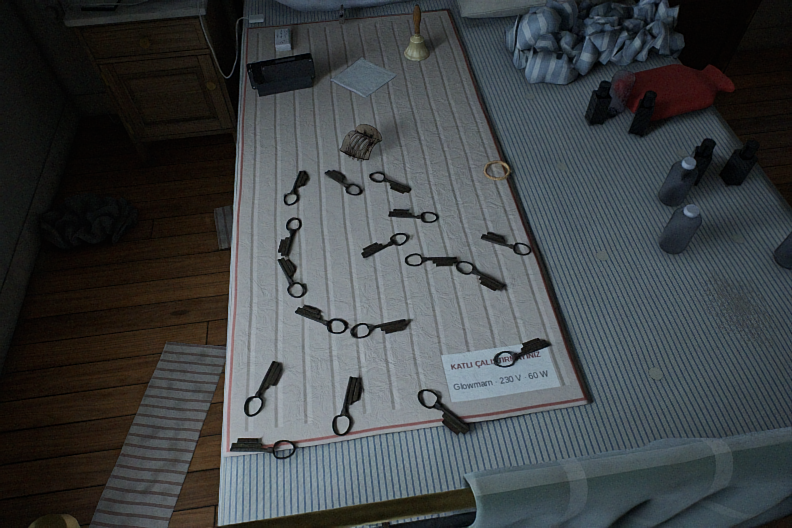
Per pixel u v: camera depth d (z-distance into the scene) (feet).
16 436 5.286
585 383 3.586
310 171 4.771
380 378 3.617
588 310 3.915
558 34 5.326
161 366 5.692
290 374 3.643
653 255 4.197
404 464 3.299
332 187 4.653
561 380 3.585
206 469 5.087
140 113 6.856
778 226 4.339
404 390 3.563
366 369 3.657
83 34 5.956
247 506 3.174
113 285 6.329
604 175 4.707
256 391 3.572
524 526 2.464
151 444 5.215
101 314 6.087
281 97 5.386
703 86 5.125
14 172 6.361
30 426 5.343
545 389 3.550
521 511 2.159
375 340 3.784
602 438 3.372
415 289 4.028
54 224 6.667
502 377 3.606
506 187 4.616
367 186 4.654
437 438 3.385
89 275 6.406
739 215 4.421
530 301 3.947
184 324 6.008
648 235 4.307
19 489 4.994
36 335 5.942
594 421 3.434
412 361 3.686
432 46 5.861
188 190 7.194
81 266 6.485
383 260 4.190
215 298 6.190
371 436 3.405
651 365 3.672
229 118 7.072
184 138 7.801
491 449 3.346
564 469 2.194
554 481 2.151
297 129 5.101
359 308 3.939
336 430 3.411
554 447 3.342
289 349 3.753
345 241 4.305
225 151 7.626
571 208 4.490
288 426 3.431
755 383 3.567
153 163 7.506
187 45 6.210
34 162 6.793
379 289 4.033
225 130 7.210
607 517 2.307
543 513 2.208
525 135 5.022
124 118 6.856
